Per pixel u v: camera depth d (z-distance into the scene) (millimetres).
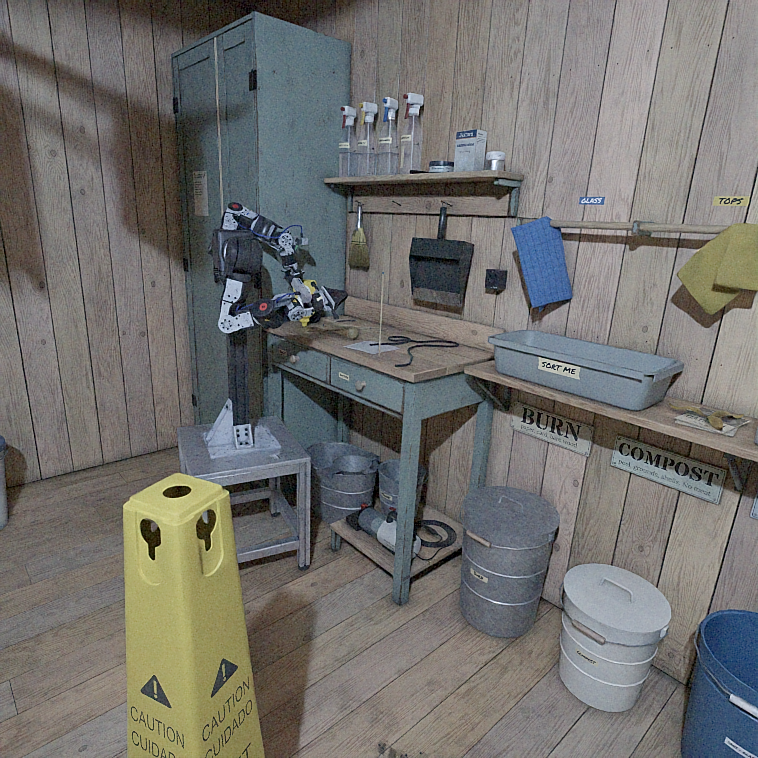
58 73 2199
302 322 2144
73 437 2596
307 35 2022
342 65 2155
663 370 1285
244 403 1894
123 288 2581
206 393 2785
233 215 1974
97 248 2460
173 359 2840
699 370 1387
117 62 2330
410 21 1915
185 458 1822
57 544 2062
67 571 1914
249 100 1988
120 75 2350
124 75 2369
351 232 2358
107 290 2534
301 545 1939
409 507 1710
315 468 2230
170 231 2663
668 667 1584
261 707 1419
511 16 1619
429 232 2011
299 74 2039
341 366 1840
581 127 1514
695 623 1503
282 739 1335
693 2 1265
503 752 1329
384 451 2439
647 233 1398
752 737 1132
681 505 1478
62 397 2517
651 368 1443
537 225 1539
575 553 1762
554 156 1589
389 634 1693
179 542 666
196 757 744
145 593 709
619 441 1572
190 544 680
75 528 2171
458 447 2083
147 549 695
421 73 1916
